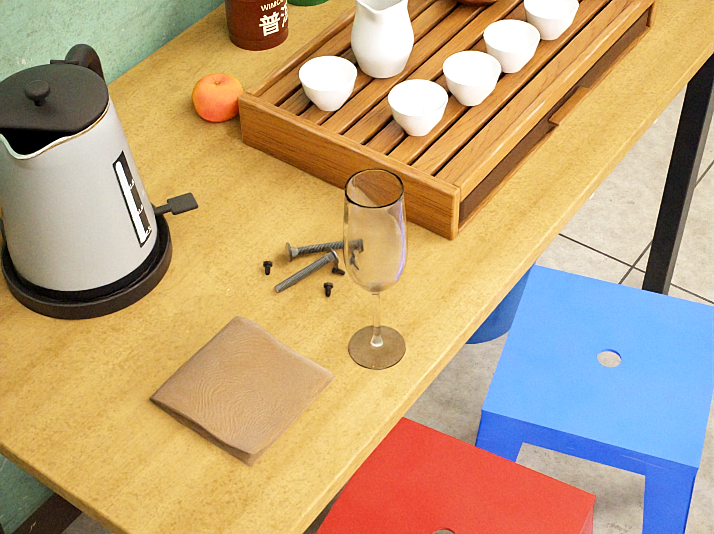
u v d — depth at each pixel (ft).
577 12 4.754
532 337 5.000
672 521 4.776
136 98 4.752
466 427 6.442
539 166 4.394
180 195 4.127
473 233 4.147
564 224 4.253
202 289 3.985
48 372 3.742
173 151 4.508
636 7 4.729
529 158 4.420
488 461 4.556
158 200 4.311
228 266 4.060
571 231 7.518
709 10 5.099
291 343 3.803
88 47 3.877
